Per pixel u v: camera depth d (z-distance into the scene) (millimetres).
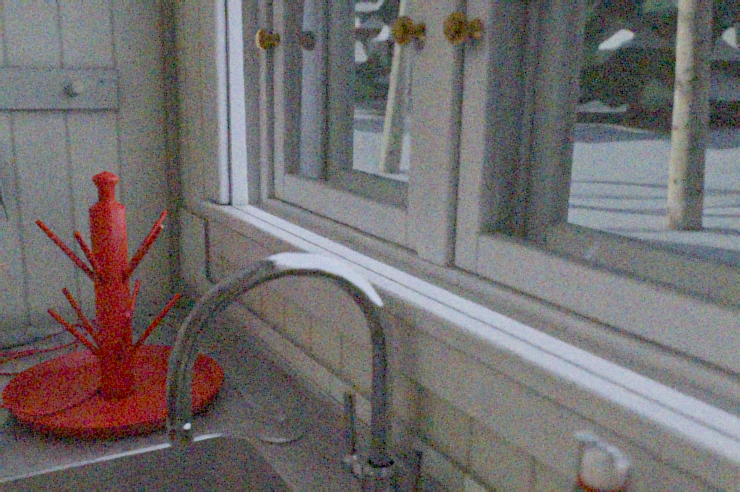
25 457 1032
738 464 492
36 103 1434
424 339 824
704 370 603
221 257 1434
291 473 993
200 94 1446
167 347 1370
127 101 1530
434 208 901
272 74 1304
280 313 1211
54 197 1502
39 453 1043
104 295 1160
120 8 1487
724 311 595
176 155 1601
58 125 1478
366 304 794
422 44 910
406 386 898
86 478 1015
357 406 994
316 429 1094
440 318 770
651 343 660
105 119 1517
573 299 735
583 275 720
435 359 809
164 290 1650
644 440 555
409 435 887
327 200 1169
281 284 1153
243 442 1090
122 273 1164
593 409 597
